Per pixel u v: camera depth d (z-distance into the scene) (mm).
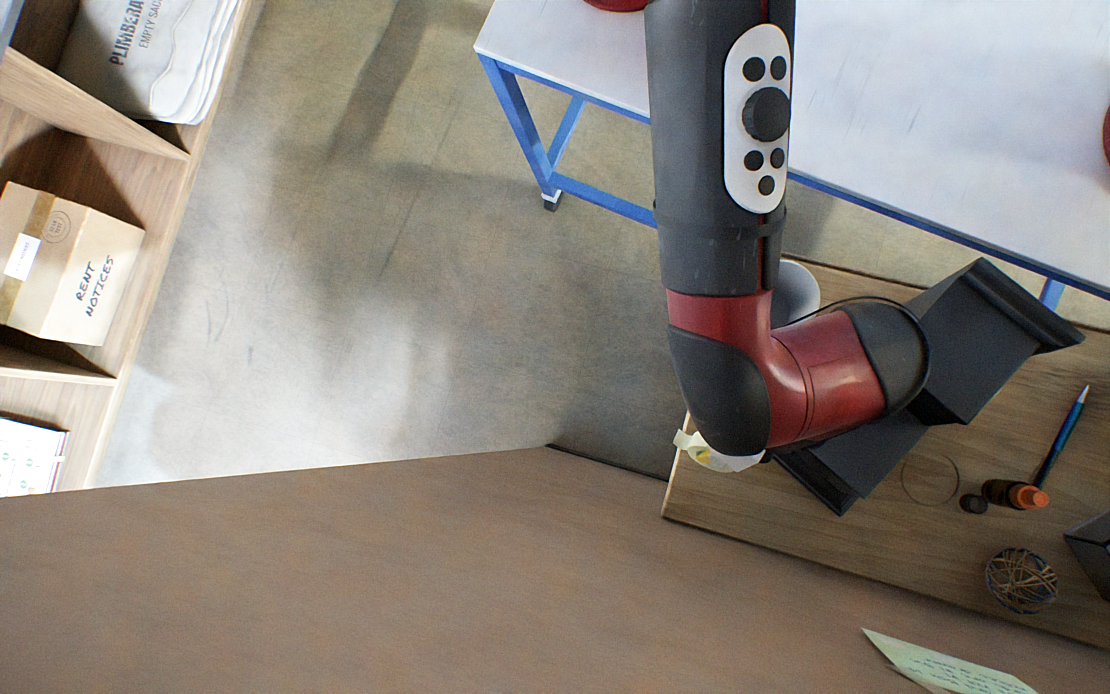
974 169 1001
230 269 1973
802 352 531
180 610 233
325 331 1918
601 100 1102
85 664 184
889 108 1026
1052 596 766
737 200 460
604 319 1828
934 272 1741
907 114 1021
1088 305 1689
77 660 185
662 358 1798
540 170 1605
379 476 605
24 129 1886
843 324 560
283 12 2044
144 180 1947
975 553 832
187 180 1946
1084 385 838
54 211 1742
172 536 303
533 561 449
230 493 404
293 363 1918
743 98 443
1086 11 1007
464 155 1926
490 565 408
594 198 1657
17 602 207
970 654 555
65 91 1545
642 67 1078
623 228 1849
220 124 2028
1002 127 1003
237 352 1942
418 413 1860
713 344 493
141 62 1882
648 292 1822
